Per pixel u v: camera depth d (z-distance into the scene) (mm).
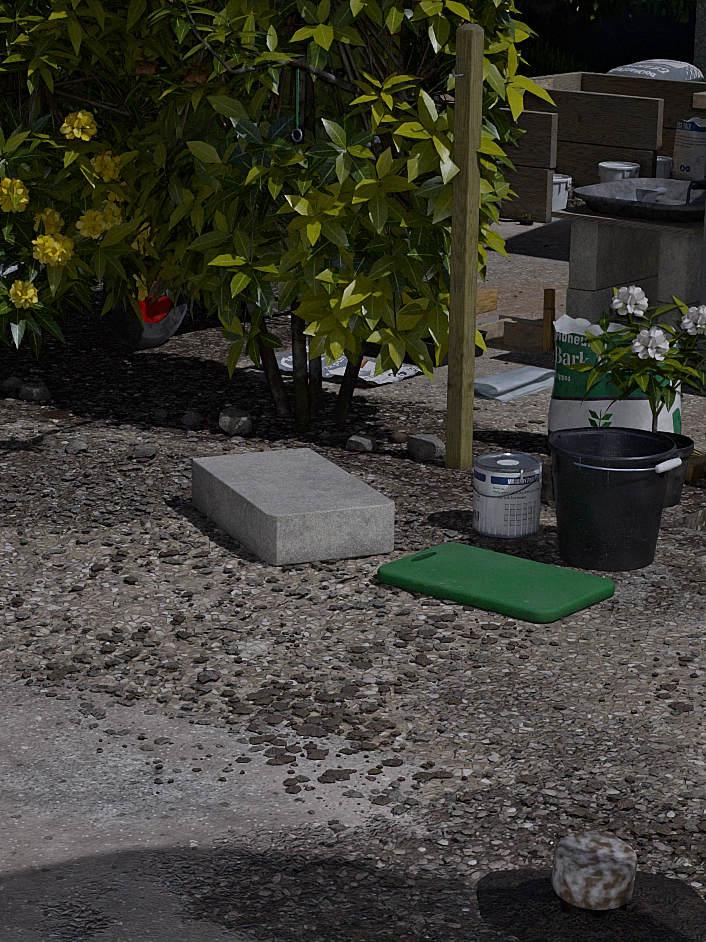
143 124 6395
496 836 3716
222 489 5287
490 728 4152
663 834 3714
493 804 3835
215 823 3732
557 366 5949
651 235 7249
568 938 3339
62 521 5363
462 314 5738
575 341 5884
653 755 4032
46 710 4202
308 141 6349
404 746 4070
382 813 3778
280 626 4677
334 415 6336
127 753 4012
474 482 5319
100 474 5768
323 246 5870
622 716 4217
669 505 5543
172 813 3768
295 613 4766
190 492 5625
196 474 5446
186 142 6064
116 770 3939
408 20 5667
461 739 4110
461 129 5630
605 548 5032
